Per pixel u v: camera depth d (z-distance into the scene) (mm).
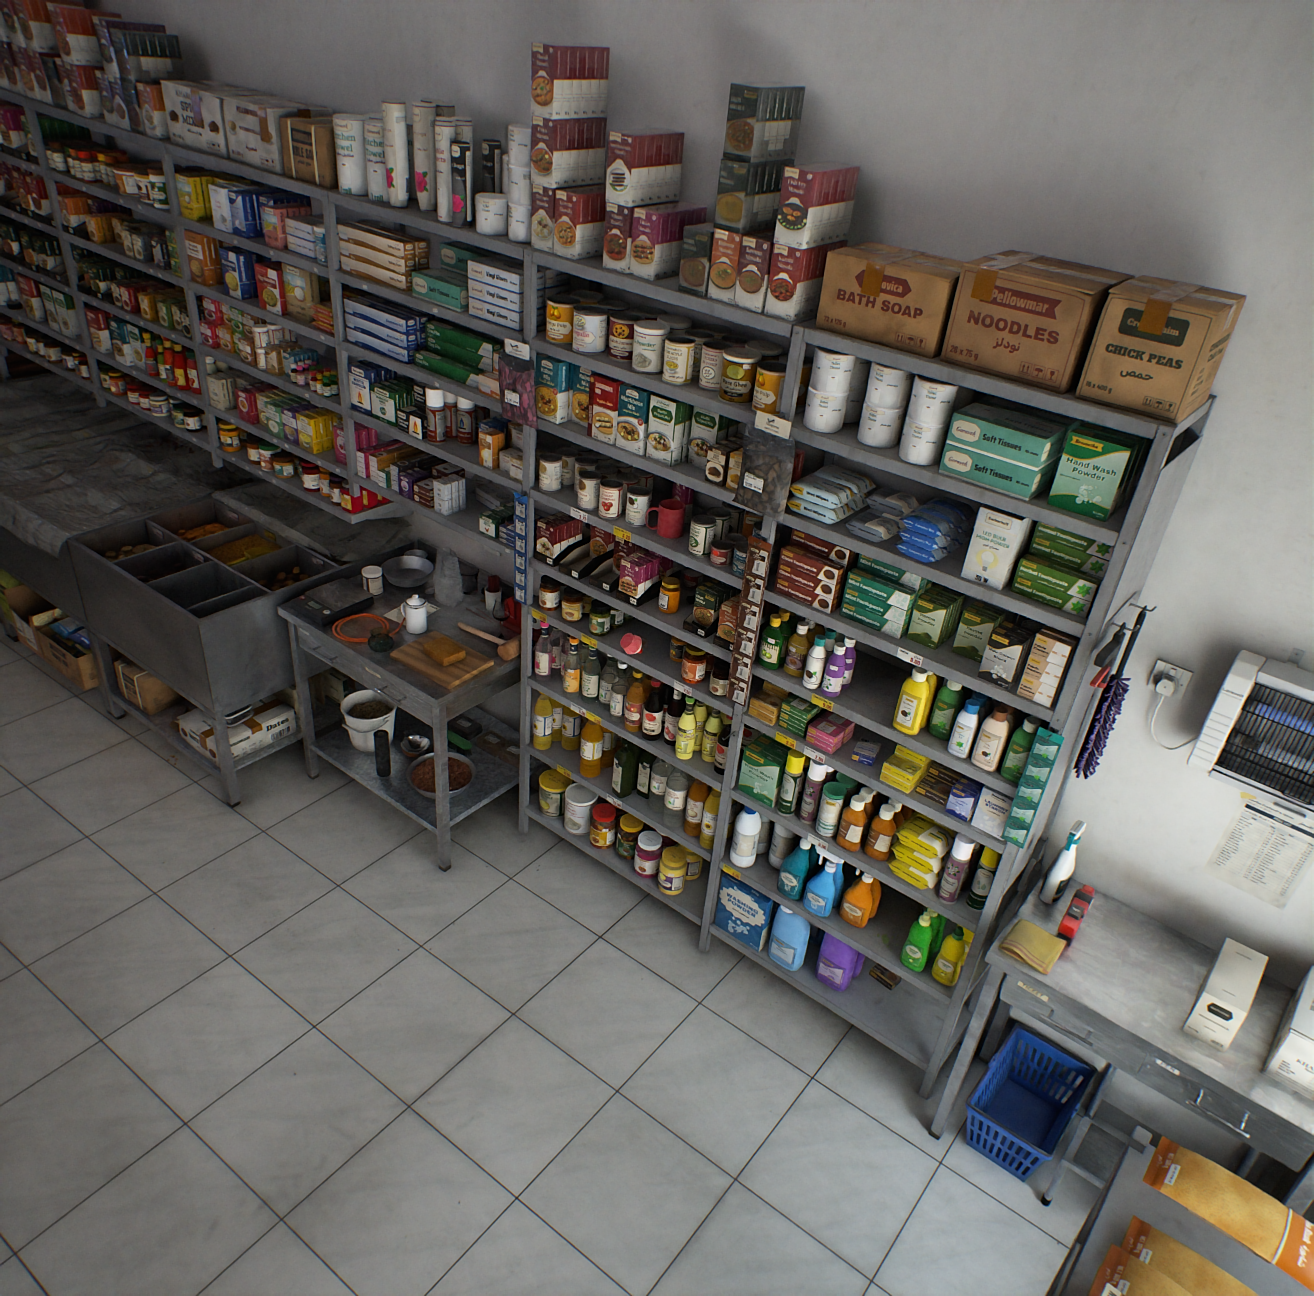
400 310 3613
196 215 4028
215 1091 3242
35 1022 3397
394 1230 2936
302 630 4036
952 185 2565
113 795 4299
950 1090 3180
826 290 2546
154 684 4462
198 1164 3049
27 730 4596
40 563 4520
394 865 4094
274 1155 3087
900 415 2613
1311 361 2256
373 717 4335
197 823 4203
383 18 3471
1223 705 2529
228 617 3898
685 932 3927
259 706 4433
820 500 2785
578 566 3562
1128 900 3038
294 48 3780
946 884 3036
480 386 3427
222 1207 2953
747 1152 3215
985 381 2374
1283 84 2119
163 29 4029
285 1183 3021
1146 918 3004
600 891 4065
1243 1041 2670
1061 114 2364
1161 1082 2706
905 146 2598
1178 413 2177
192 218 4043
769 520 2891
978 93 2451
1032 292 2257
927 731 2924
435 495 3795
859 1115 3353
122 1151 3066
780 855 3540
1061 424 2446
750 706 3233
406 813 4091
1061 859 2956
